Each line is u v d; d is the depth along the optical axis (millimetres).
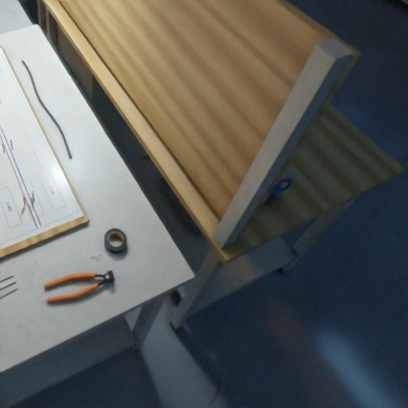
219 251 1135
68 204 1225
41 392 1604
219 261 1218
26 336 999
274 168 863
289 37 764
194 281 1409
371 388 1580
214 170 1127
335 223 2054
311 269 1902
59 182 1277
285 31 769
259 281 1872
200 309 1665
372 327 1727
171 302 1821
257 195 939
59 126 1438
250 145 956
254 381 1610
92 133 1426
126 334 1563
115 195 1259
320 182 1271
